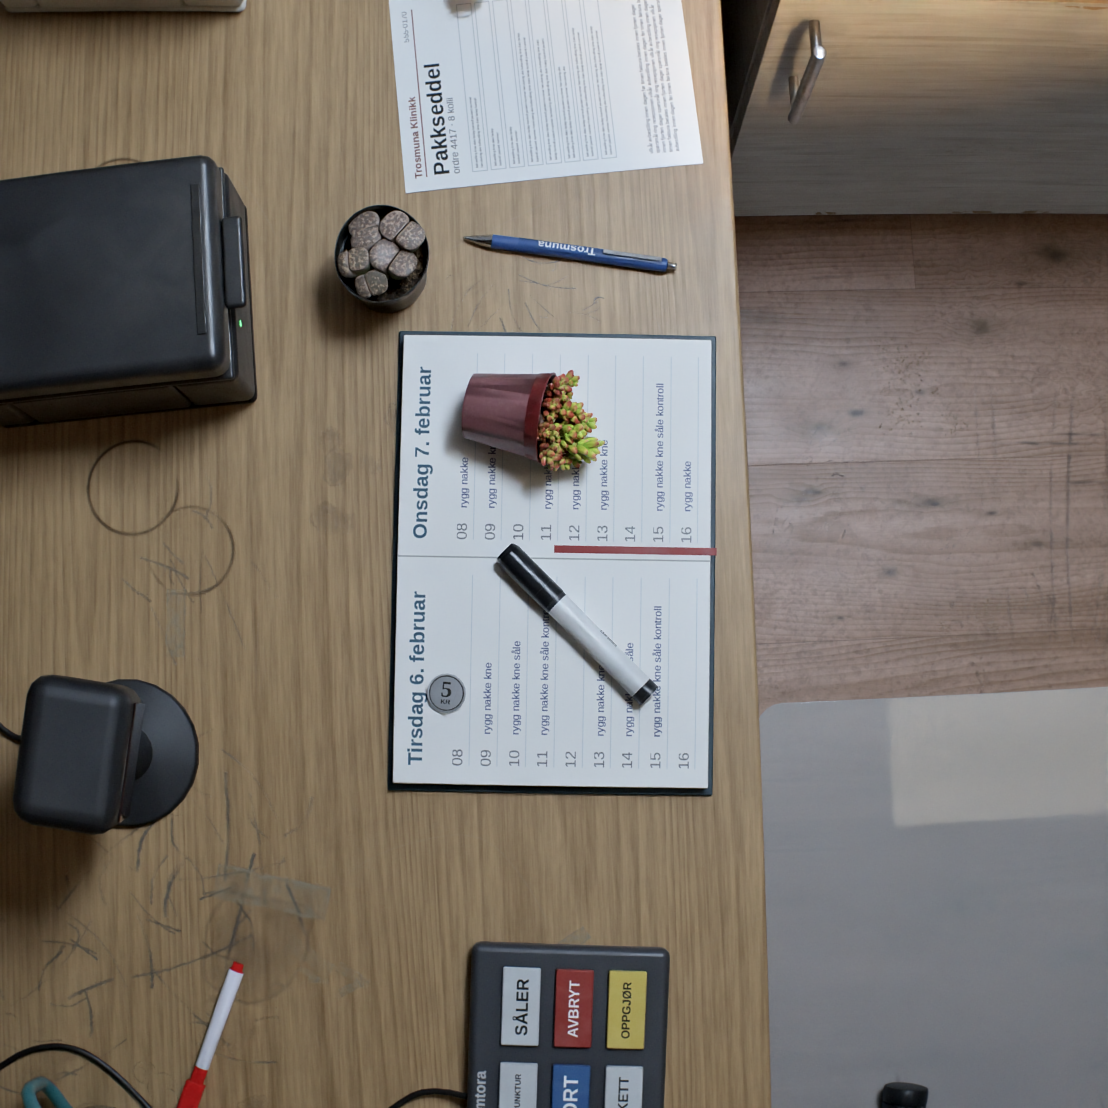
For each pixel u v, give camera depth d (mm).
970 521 2000
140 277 1138
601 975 1201
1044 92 1560
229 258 1153
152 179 1145
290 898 1225
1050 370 2018
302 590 1248
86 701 1061
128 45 1289
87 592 1247
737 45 1628
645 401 1249
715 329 1268
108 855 1228
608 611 1233
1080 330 2023
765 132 1670
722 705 1240
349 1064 1214
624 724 1226
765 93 1563
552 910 1225
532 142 1281
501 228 1275
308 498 1254
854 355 2019
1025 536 1998
